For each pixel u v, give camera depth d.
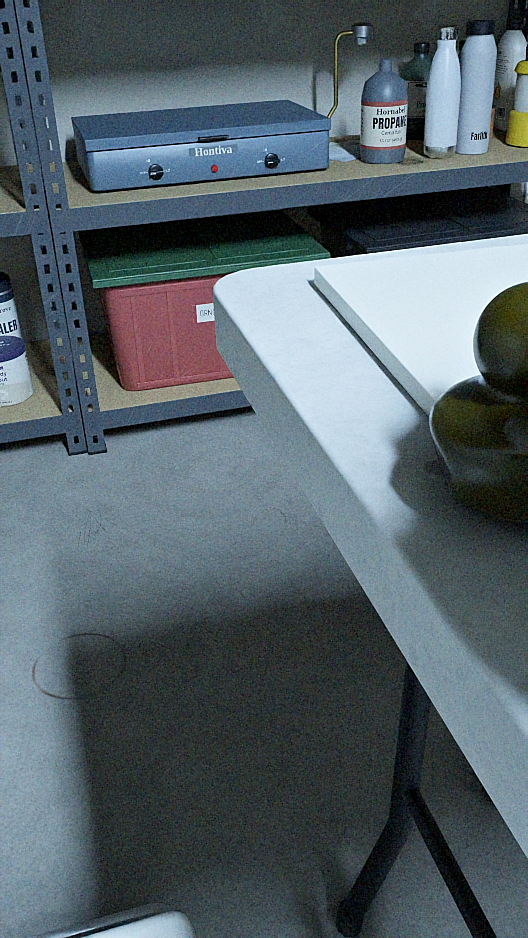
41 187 1.597
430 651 0.303
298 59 2.054
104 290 1.785
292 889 0.998
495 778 0.268
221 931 0.958
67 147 2.011
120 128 1.742
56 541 1.611
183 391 1.914
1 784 1.140
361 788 1.114
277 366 0.463
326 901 0.984
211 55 1.998
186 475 1.798
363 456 0.378
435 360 0.432
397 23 2.075
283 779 1.130
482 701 0.268
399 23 2.077
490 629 0.280
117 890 1.004
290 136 1.746
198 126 1.729
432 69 1.792
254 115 1.820
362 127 1.836
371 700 1.243
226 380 1.955
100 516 1.678
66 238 1.643
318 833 1.060
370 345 0.475
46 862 1.039
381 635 1.360
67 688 1.285
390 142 1.821
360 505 0.350
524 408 0.317
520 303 0.306
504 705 0.254
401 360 0.433
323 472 0.394
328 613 1.409
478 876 1.003
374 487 0.356
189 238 1.952
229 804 1.100
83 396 1.813
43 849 1.054
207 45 1.985
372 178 1.753
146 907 0.932
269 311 0.533
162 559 1.551
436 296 0.510
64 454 1.893
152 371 1.900
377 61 2.107
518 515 0.312
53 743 1.196
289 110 1.860
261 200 1.712
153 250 1.883
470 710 0.278
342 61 2.084
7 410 1.864
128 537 1.614
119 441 1.935
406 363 0.430
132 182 1.706
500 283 0.525
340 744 1.177
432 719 1.209
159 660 1.329
